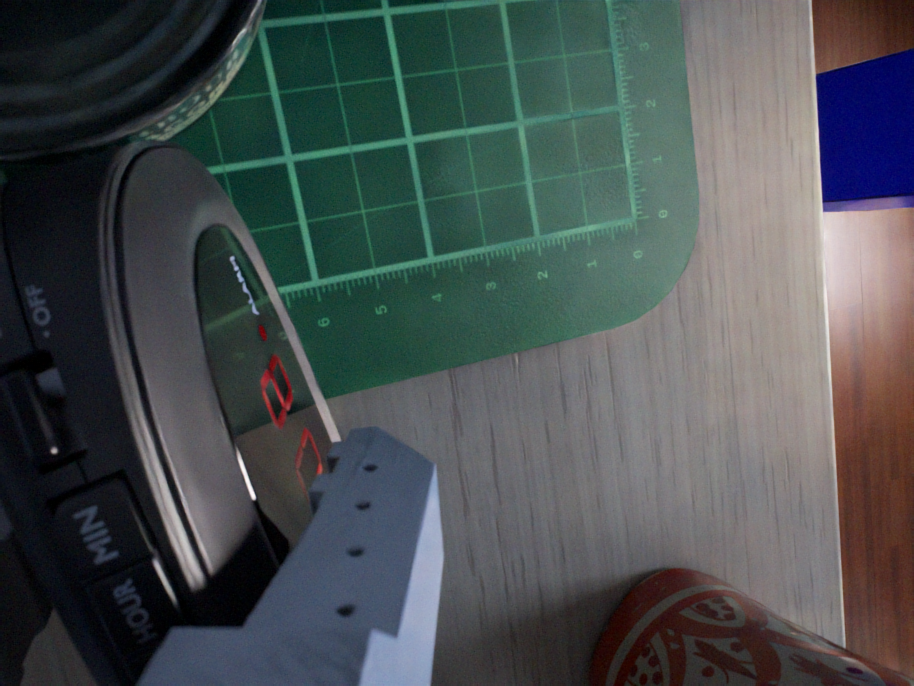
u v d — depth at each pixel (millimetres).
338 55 143
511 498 173
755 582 201
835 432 1196
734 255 182
